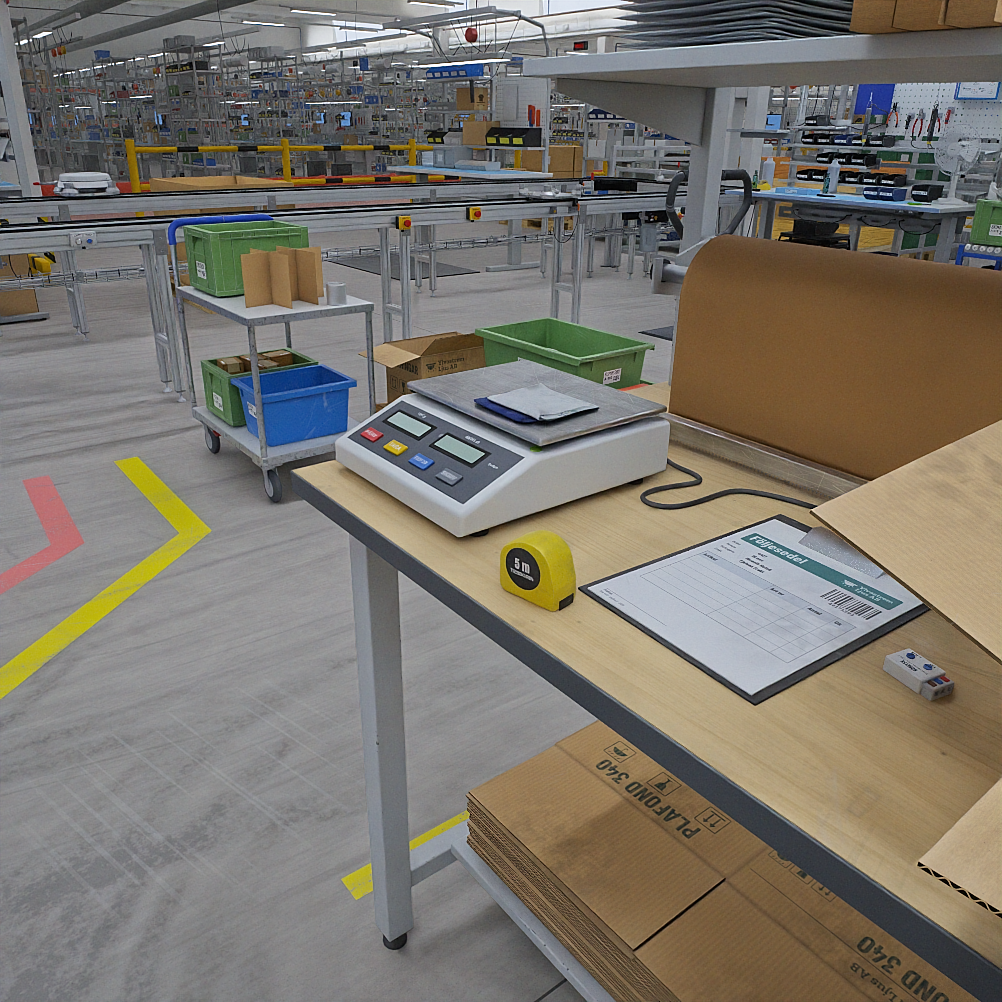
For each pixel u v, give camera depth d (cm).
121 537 290.3
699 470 115.1
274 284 303.9
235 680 216.6
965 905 50.3
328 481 109.7
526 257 933.7
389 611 117.8
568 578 81.0
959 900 50.6
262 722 201.5
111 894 155.2
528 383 116.1
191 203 562.9
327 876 160.2
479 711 206.7
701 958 109.0
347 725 201.1
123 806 175.6
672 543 94.6
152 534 292.8
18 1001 135.3
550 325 353.0
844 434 106.9
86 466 349.8
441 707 207.9
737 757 62.4
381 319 623.3
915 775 60.7
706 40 95.5
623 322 625.8
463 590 84.4
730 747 63.4
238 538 291.0
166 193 572.2
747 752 62.9
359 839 168.8
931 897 50.8
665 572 87.5
